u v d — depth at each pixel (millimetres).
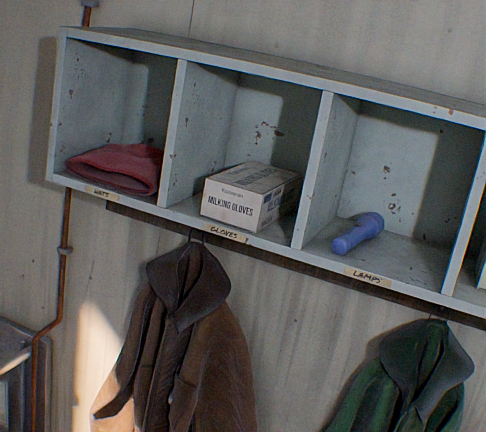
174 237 1417
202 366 1386
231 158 1307
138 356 1503
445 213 1166
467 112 891
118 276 1507
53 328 1637
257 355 1411
